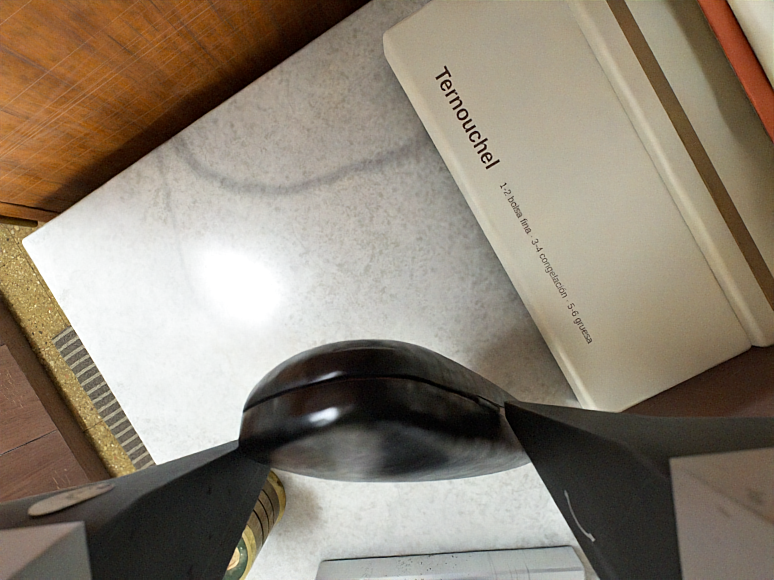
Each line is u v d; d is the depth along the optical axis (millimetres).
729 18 124
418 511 218
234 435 224
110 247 221
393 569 210
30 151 191
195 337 221
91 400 1221
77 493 51
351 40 198
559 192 175
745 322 172
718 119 163
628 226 174
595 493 52
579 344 180
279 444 57
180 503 54
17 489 967
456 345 208
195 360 222
